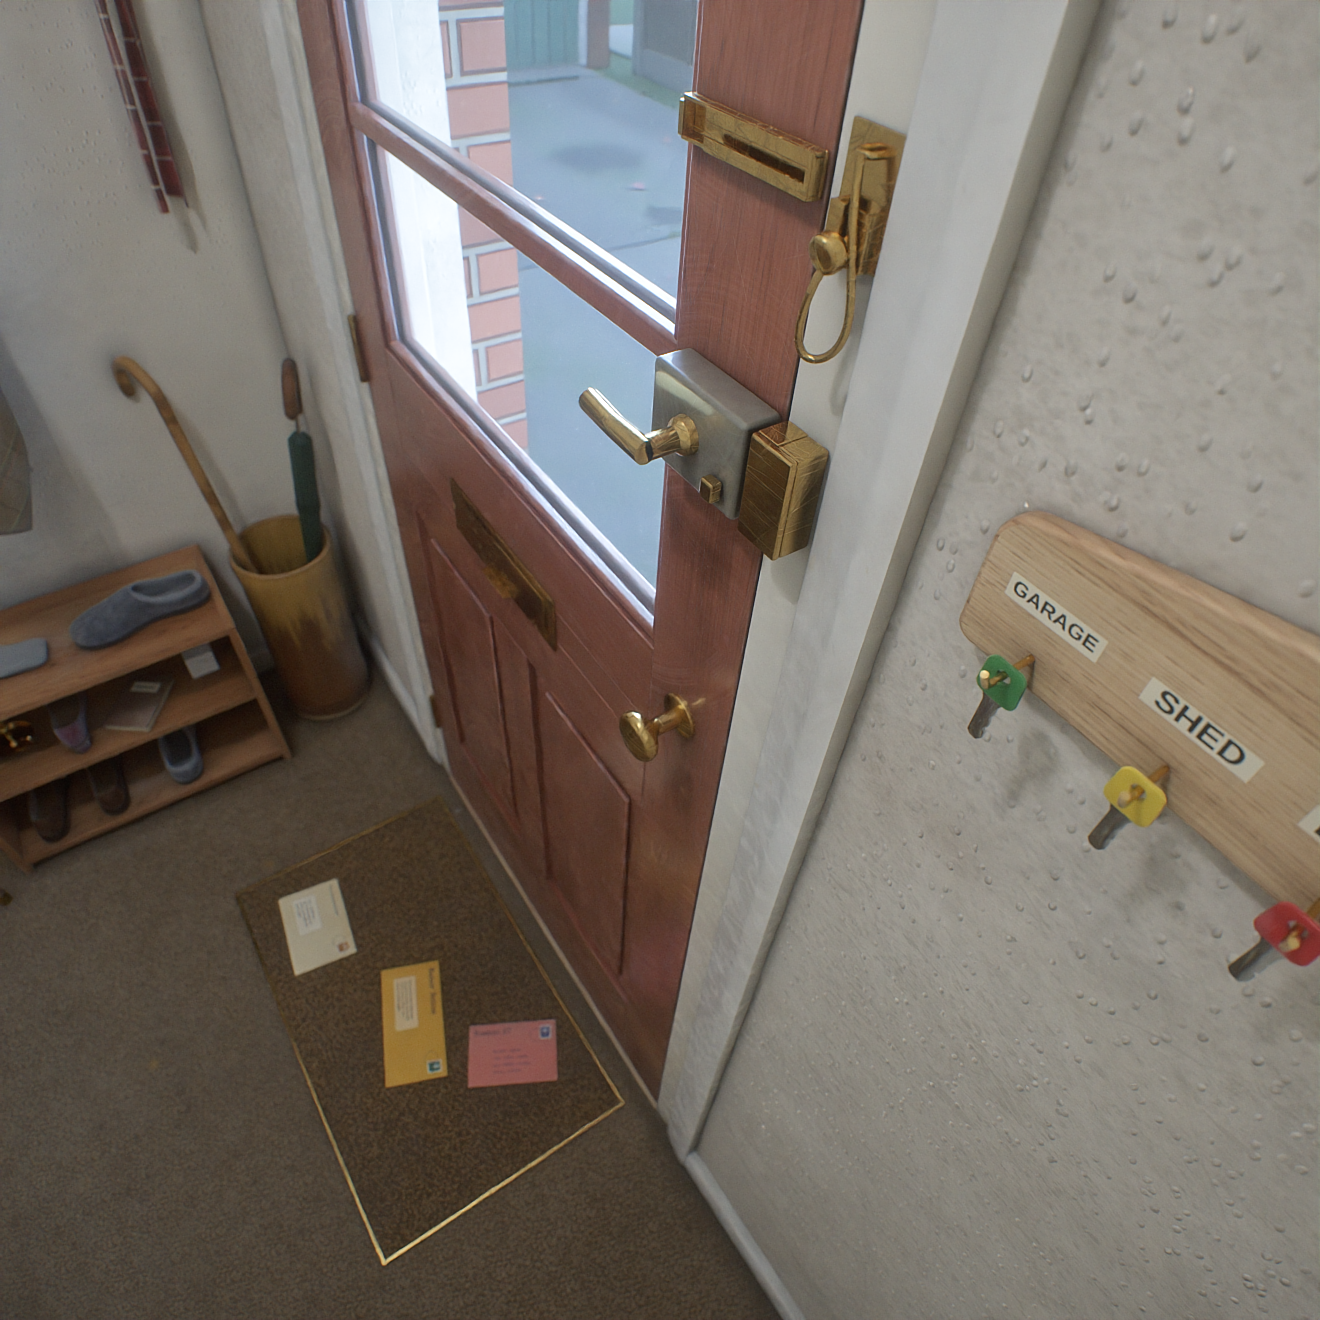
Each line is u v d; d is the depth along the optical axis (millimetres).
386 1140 1433
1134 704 345
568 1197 1397
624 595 780
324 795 1899
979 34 287
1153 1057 428
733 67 407
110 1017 1541
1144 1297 509
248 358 1624
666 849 925
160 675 1775
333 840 1824
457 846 1829
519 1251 1339
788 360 459
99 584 1692
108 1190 1350
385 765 1963
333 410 1495
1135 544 331
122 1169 1373
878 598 451
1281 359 262
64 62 1180
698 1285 1321
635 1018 1364
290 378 1442
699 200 467
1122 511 330
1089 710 365
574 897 1407
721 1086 1108
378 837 1831
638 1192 1408
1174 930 386
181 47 1251
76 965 1601
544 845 1433
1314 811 295
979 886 497
